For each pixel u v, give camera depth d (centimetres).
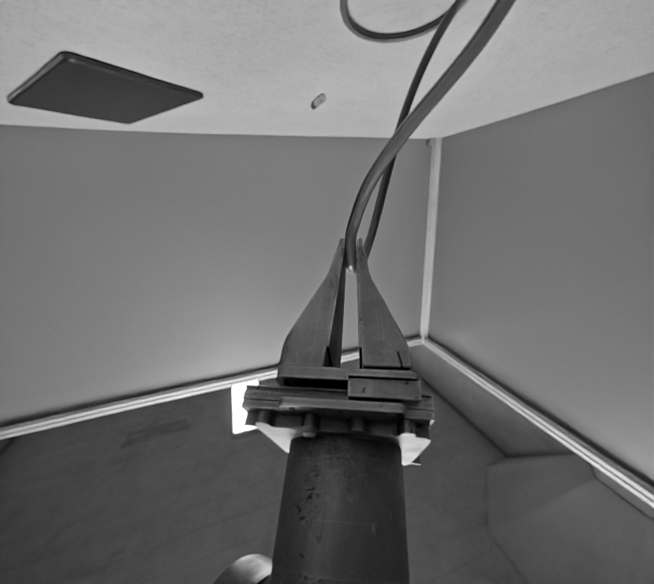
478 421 271.5
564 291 58.8
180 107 48.1
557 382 62.8
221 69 34.9
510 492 202.4
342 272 16.2
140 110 46.6
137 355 75.8
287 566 10.9
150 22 25.9
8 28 26.4
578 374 58.7
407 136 12.6
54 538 201.1
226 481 232.8
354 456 12.3
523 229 65.1
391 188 85.8
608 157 49.8
